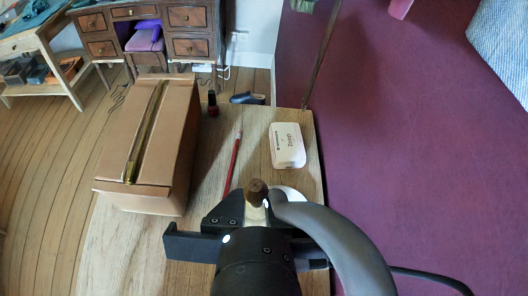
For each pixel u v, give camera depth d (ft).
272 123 1.447
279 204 0.215
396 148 0.723
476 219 0.341
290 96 2.961
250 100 4.986
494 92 0.317
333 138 1.360
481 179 0.349
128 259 0.966
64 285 2.391
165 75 1.312
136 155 0.970
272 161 1.376
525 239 0.175
